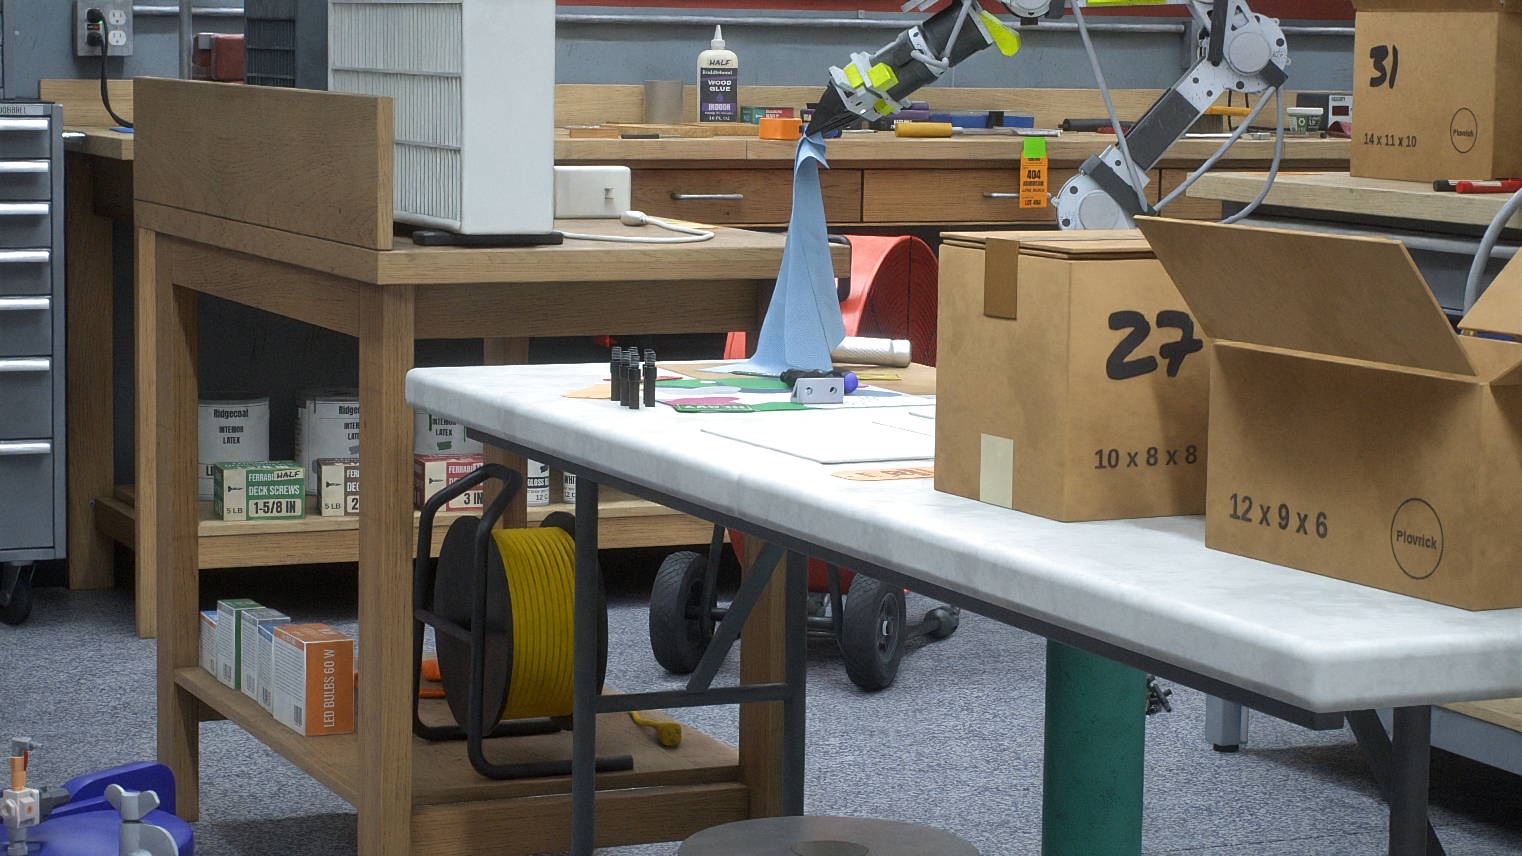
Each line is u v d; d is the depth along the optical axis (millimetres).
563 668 4113
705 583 5892
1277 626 2178
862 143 6630
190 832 3090
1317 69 7813
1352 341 2323
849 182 6675
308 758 4183
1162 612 2278
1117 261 2619
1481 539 2243
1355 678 2126
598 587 4108
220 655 4649
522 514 4939
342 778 4075
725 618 3644
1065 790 3685
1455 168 5016
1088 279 2608
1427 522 2282
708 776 4172
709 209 6560
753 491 2879
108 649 6088
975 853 3397
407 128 4026
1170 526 2613
